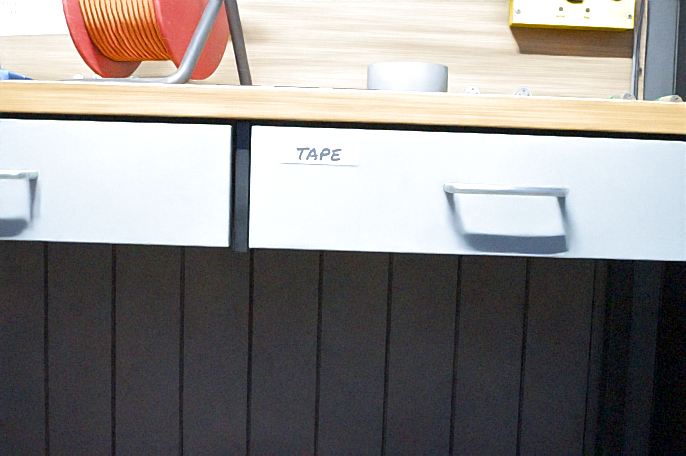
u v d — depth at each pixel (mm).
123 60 1087
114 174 827
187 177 828
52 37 1289
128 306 1342
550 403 1362
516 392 1359
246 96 818
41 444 1361
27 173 801
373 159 828
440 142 827
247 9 1288
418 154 828
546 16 1248
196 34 976
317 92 818
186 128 824
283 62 1296
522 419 1364
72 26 988
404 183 830
